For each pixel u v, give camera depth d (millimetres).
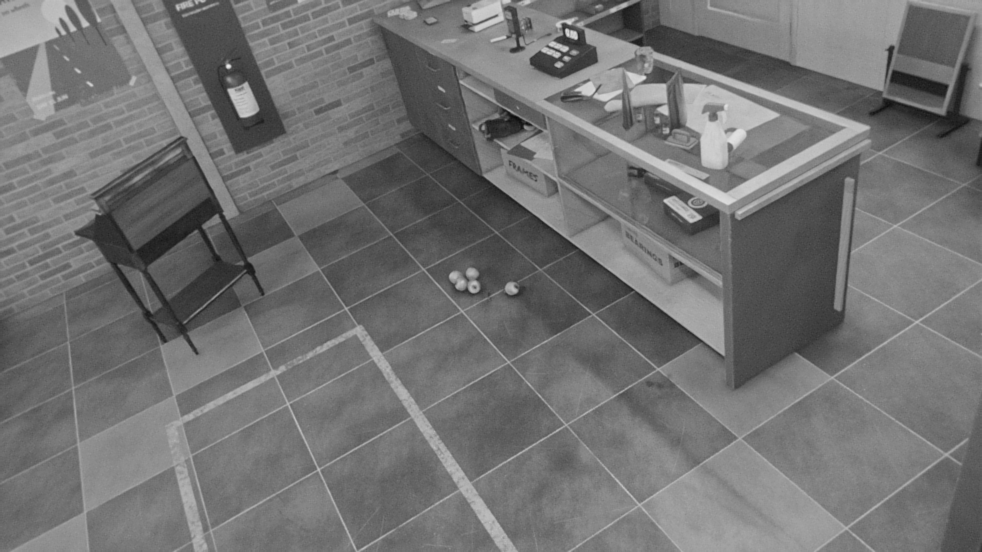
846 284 3184
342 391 3662
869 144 2764
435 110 4998
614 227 4035
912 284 3397
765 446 2897
